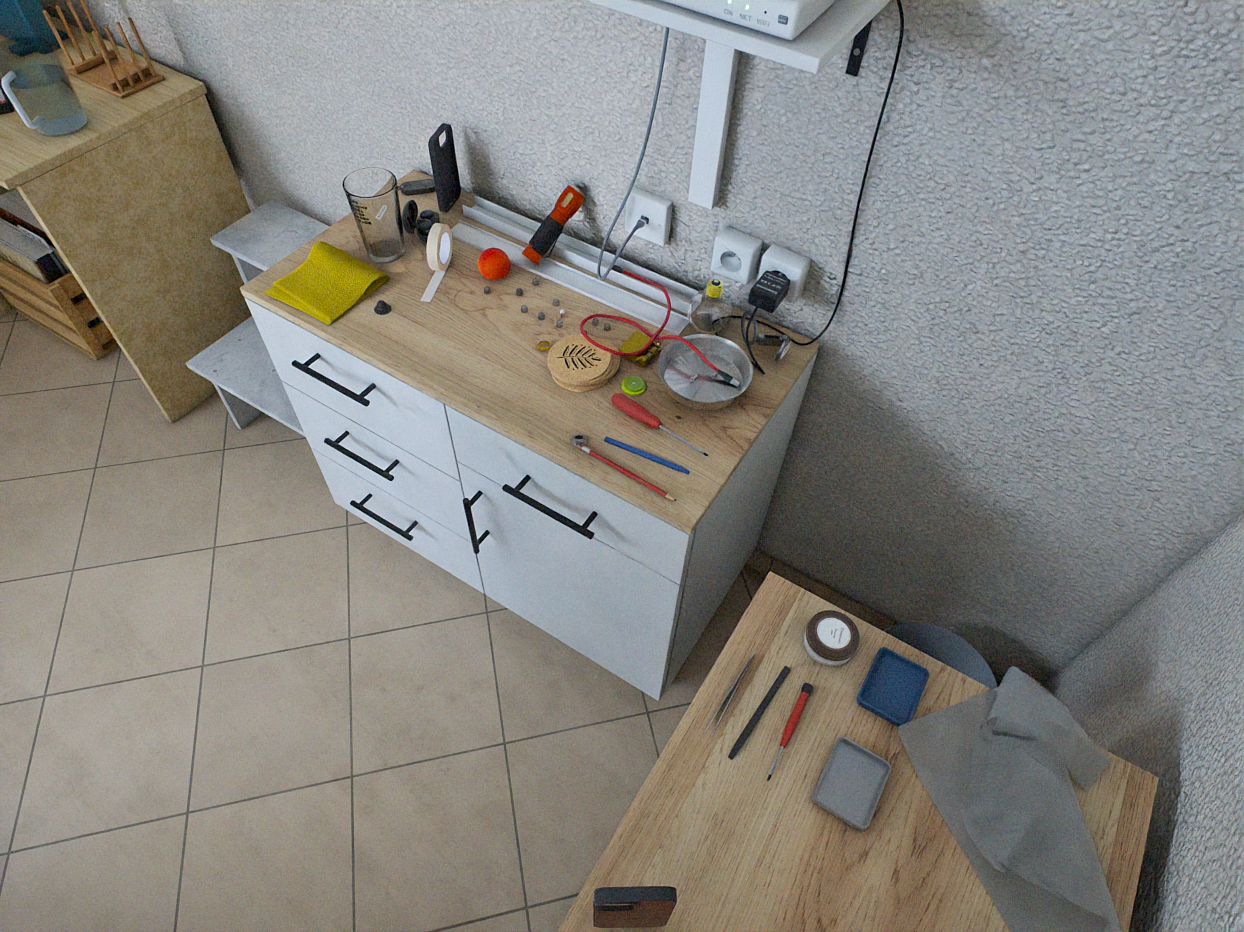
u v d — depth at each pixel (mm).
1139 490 1225
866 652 1019
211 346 1990
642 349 1299
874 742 949
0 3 1803
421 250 1465
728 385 1268
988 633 1644
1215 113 865
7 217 2196
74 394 2206
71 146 1639
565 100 1316
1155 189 942
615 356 1289
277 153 1870
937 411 1330
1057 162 979
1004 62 938
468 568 1706
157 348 2011
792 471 1634
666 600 1304
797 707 961
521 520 1399
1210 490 1163
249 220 1902
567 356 1272
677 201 1329
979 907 847
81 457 2077
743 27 845
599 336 1343
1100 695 1326
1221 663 999
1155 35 848
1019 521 1396
